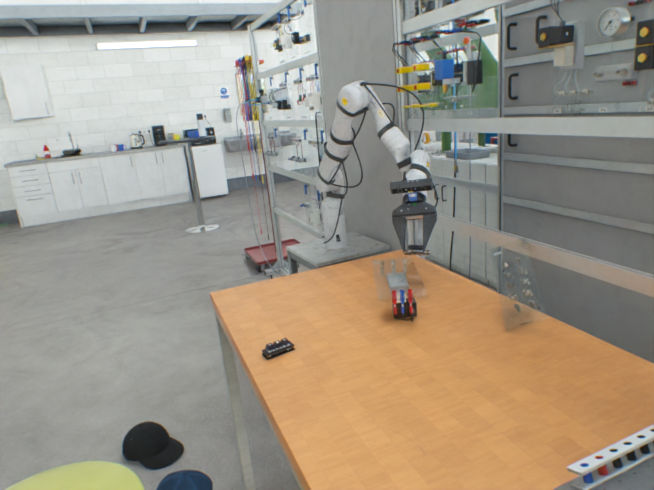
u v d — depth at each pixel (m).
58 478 1.082
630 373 0.924
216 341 2.911
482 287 1.387
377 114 1.625
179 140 5.274
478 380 0.946
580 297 1.750
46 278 4.439
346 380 0.987
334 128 1.723
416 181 1.405
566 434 0.780
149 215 6.912
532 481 0.694
